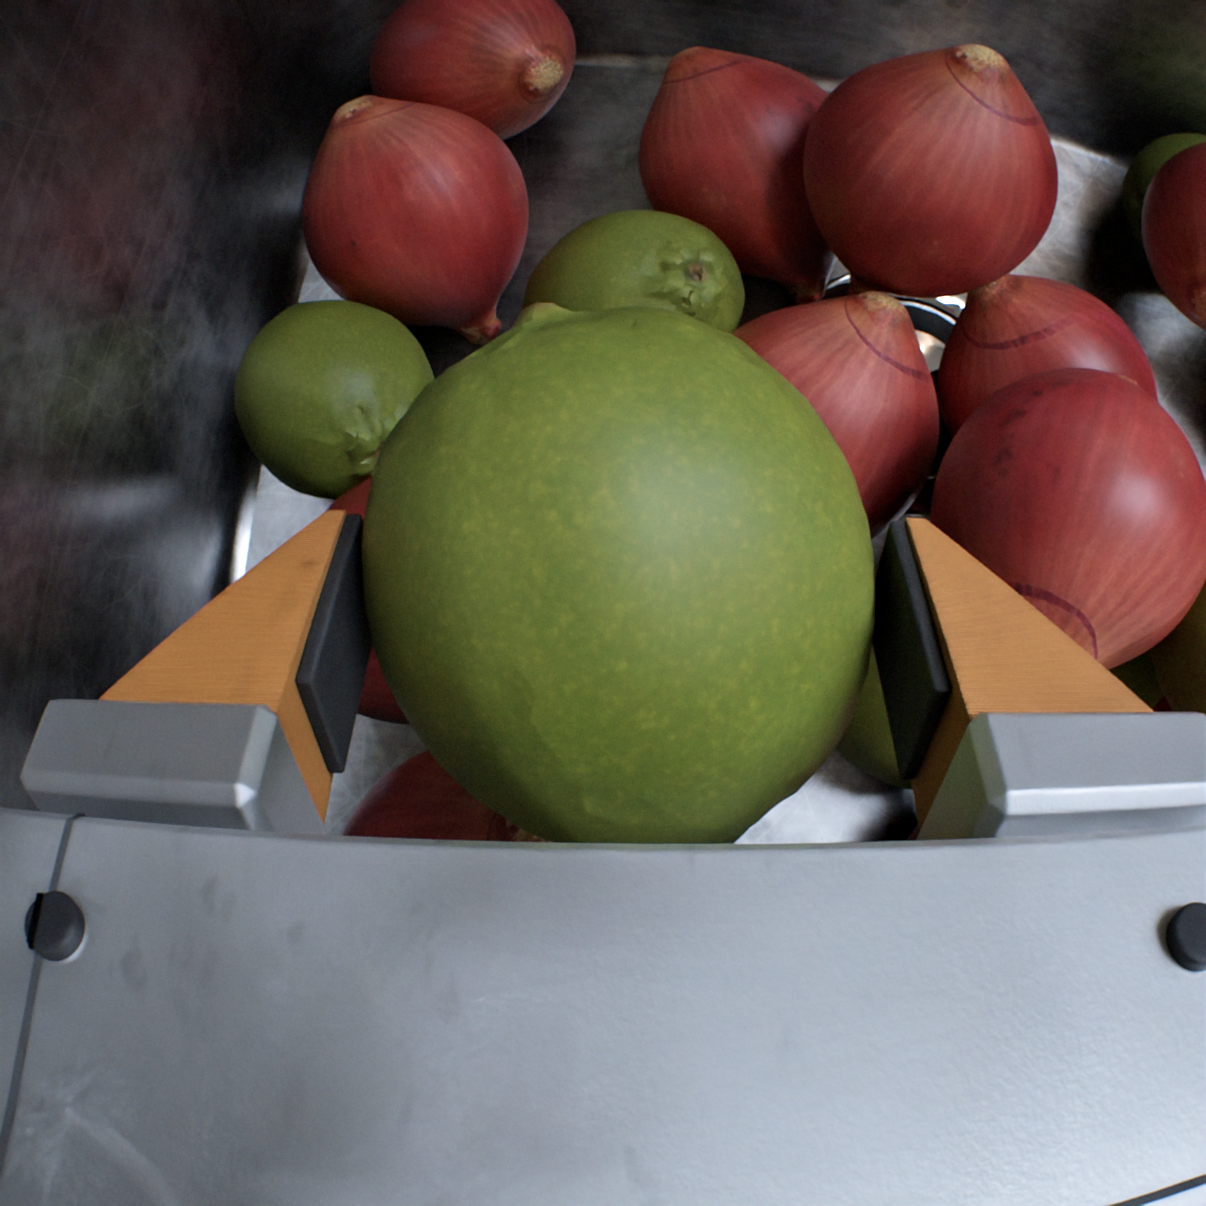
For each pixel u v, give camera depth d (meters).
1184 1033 0.063
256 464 0.295
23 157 0.146
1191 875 0.073
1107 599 0.186
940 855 0.074
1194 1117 0.058
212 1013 0.061
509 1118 0.059
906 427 0.239
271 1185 0.053
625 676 0.094
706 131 0.242
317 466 0.244
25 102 0.143
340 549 0.108
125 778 0.079
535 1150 0.057
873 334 0.234
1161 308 0.314
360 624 0.114
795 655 0.101
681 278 0.236
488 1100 0.060
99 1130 0.053
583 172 0.305
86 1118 0.054
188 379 0.246
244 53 0.219
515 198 0.254
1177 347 0.314
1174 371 0.313
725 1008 0.065
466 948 0.067
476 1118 0.059
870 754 0.255
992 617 0.104
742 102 0.238
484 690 0.097
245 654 0.094
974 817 0.088
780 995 0.066
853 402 0.232
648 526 0.092
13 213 0.148
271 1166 0.054
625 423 0.092
